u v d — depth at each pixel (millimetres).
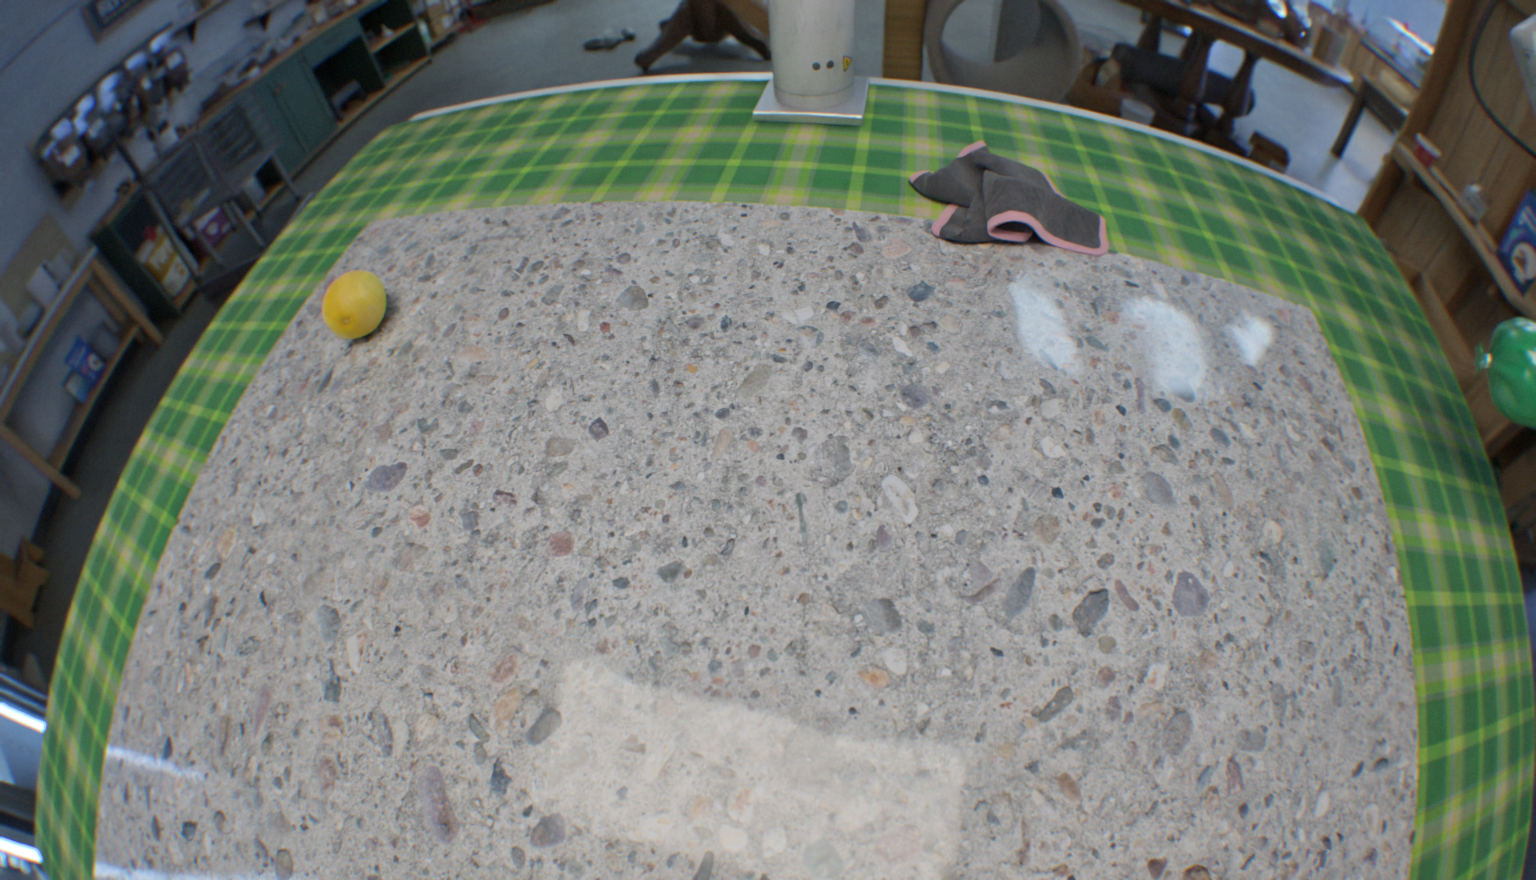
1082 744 226
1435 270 704
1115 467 303
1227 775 199
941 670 255
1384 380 317
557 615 285
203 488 355
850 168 486
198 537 327
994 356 354
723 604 283
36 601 1162
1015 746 231
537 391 369
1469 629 184
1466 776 125
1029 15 1290
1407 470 268
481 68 3265
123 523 344
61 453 1404
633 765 241
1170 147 516
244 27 2135
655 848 219
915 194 458
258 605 293
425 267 469
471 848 217
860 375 353
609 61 2877
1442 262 670
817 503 309
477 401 369
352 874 202
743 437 335
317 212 598
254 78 2106
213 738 237
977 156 432
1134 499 291
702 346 376
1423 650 194
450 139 638
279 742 242
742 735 247
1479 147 411
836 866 210
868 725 245
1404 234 811
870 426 332
